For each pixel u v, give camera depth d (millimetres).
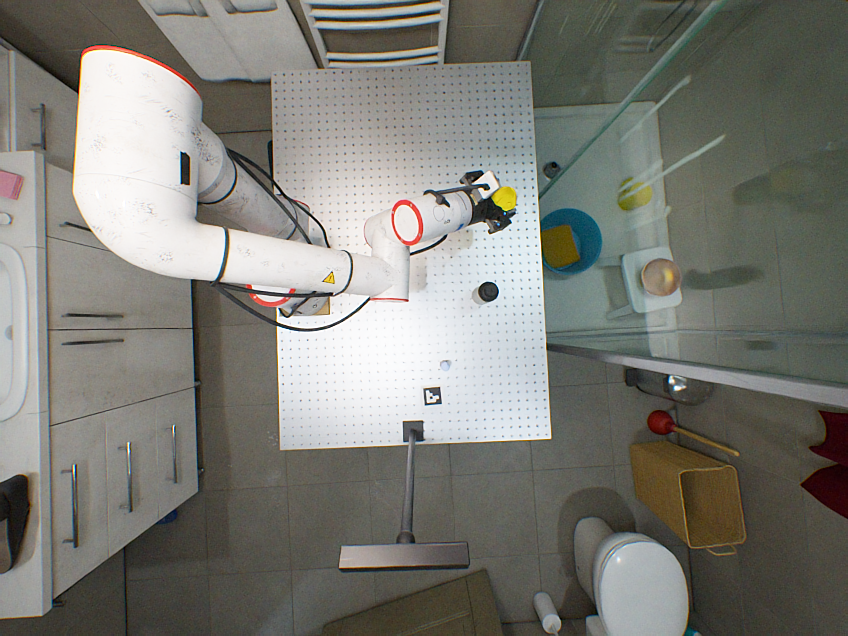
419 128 1026
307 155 1022
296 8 1211
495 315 1004
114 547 1246
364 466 1851
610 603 1395
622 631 1390
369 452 1854
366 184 1019
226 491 1845
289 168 1021
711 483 1605
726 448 1442
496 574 1829
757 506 1434
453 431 990
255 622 1819
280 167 1021
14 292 1013
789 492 1303
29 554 995
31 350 1018
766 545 1406
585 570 1708
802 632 1287
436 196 586
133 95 369
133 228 376
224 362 1873
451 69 1033
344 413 992
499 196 767
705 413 1672
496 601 1824
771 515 1377
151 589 1825
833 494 1048
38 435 1009
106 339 1265
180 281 1680
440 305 1005
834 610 1179
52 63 1381
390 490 1847
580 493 1847
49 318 1075
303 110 1028
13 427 1009
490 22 1317
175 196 399
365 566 431
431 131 1025
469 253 1011
